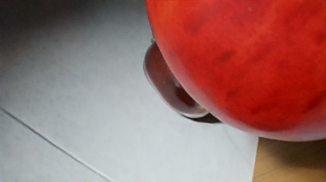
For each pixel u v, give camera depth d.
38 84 0.193
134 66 0.235
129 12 0.251
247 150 0.263
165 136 0.227
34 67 0.195
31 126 0.182
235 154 0.255
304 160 0.225
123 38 0.239
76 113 0.199
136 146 0.212
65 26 0.217
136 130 0.217
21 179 0.168
